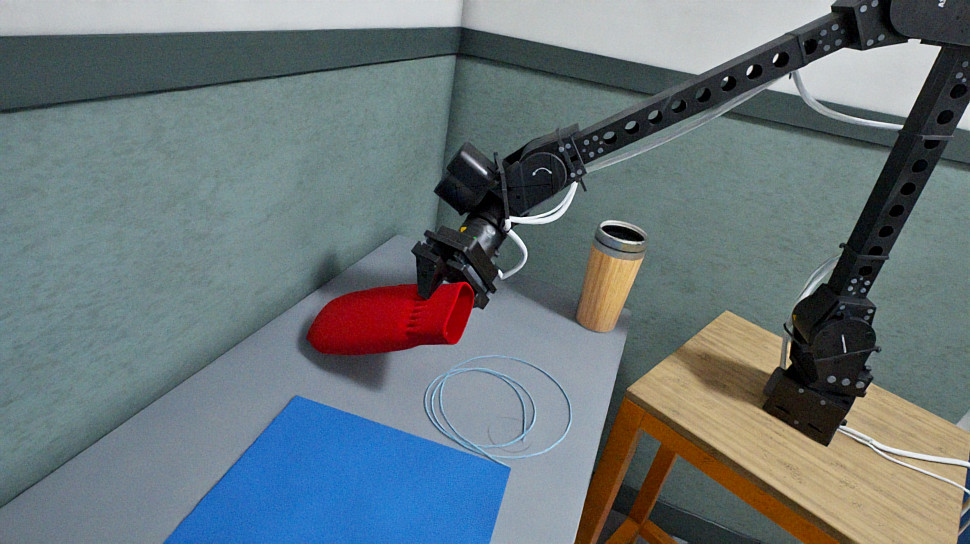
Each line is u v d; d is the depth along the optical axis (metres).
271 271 0.742
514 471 0.602
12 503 0.481
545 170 0.603
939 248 0.918
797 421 0.728
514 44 1.037
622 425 0.778
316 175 0.771
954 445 0.757
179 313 0.607
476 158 0.634
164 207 0.544
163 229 0.551
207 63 0.531
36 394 0.478
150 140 0.506
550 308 0.925
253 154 0.639
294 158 0.713
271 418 0.614
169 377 0.624
